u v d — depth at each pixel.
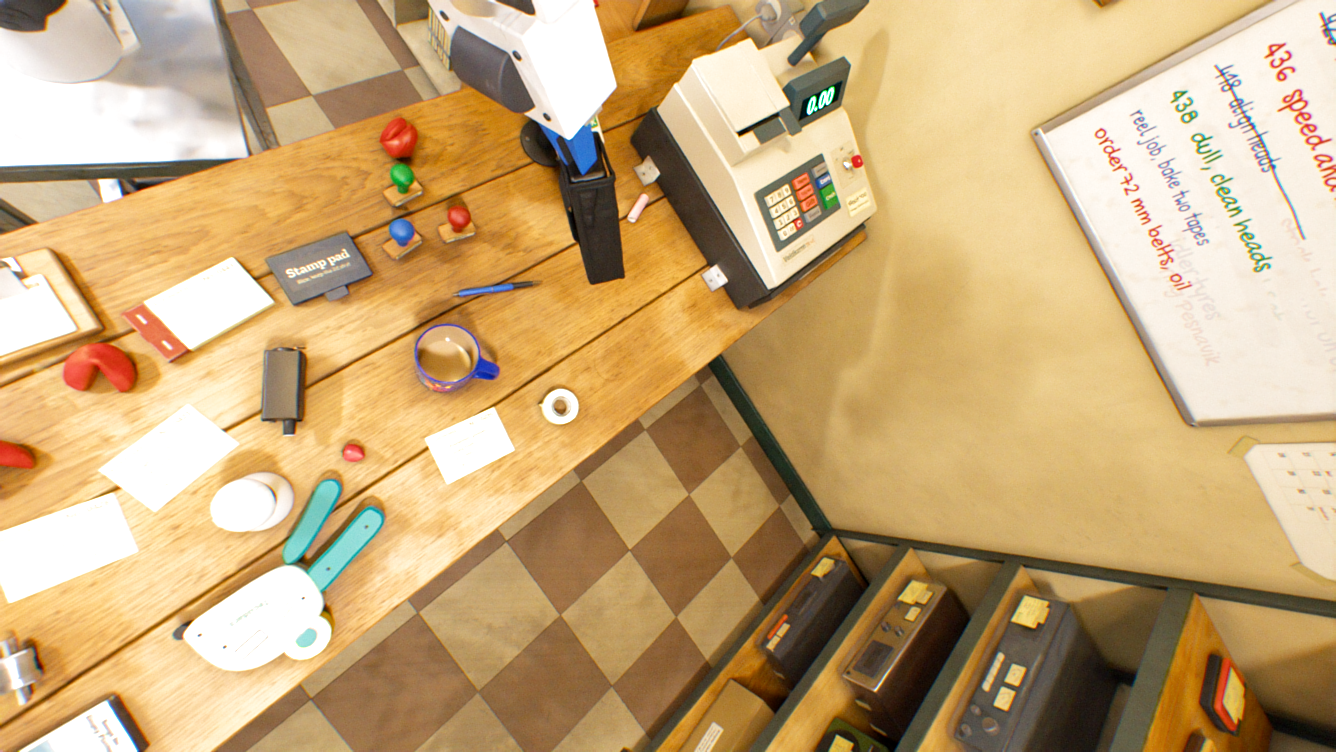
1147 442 1.042
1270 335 0.813
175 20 0.830
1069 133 0.860
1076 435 1.142
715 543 1.971
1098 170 0.858
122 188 1.291
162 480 0.616
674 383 0.945
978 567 1.597
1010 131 0.928
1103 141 0.834
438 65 1.730
